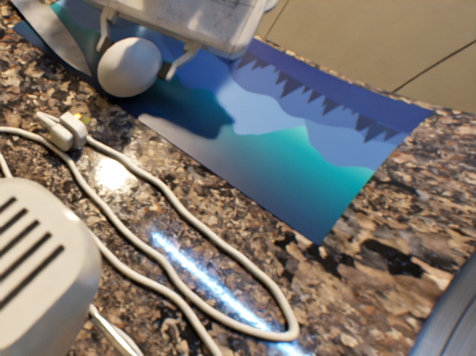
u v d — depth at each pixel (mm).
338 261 330
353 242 341
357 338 297
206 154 393
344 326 301
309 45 1540
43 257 135
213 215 353
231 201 362
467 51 1317
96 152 394
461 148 402
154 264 325
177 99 439
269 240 340
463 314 345
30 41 498
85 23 522
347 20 1418
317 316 304
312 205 360
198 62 478
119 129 413
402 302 314
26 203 148
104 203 352
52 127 378
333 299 312
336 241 341
